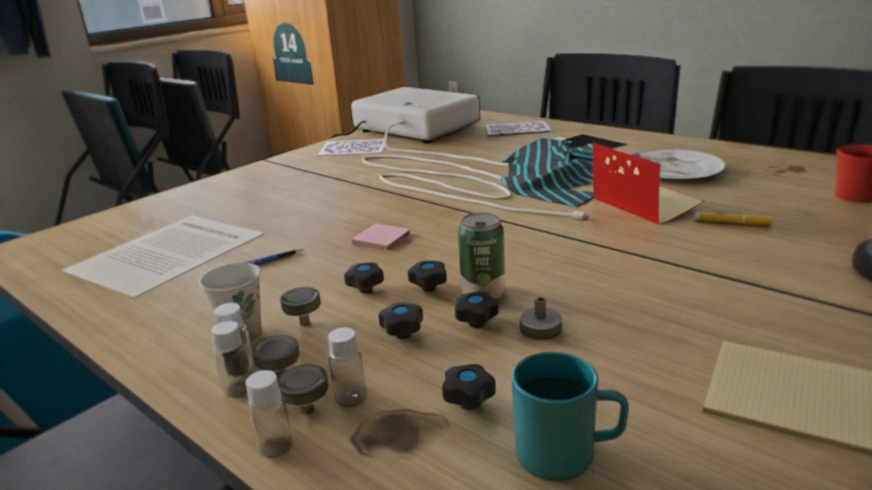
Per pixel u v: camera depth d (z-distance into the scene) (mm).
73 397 1607
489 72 3914
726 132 1814
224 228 1288
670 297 932
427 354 843
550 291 971
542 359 663
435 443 691
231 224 1308
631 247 1088
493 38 3811
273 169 1629
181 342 912
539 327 849
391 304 968
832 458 634
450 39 4024
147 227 1325
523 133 1771
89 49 2789
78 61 2768
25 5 2483
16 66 2604
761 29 2861
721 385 735
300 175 1570
